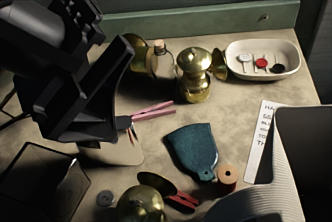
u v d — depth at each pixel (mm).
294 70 545
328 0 590
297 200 268
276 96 548
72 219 458
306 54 712
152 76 605
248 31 648
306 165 396
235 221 267
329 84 767
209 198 456
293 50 580
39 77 259
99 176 494
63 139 277
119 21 631
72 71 250
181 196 451
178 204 455
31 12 235
